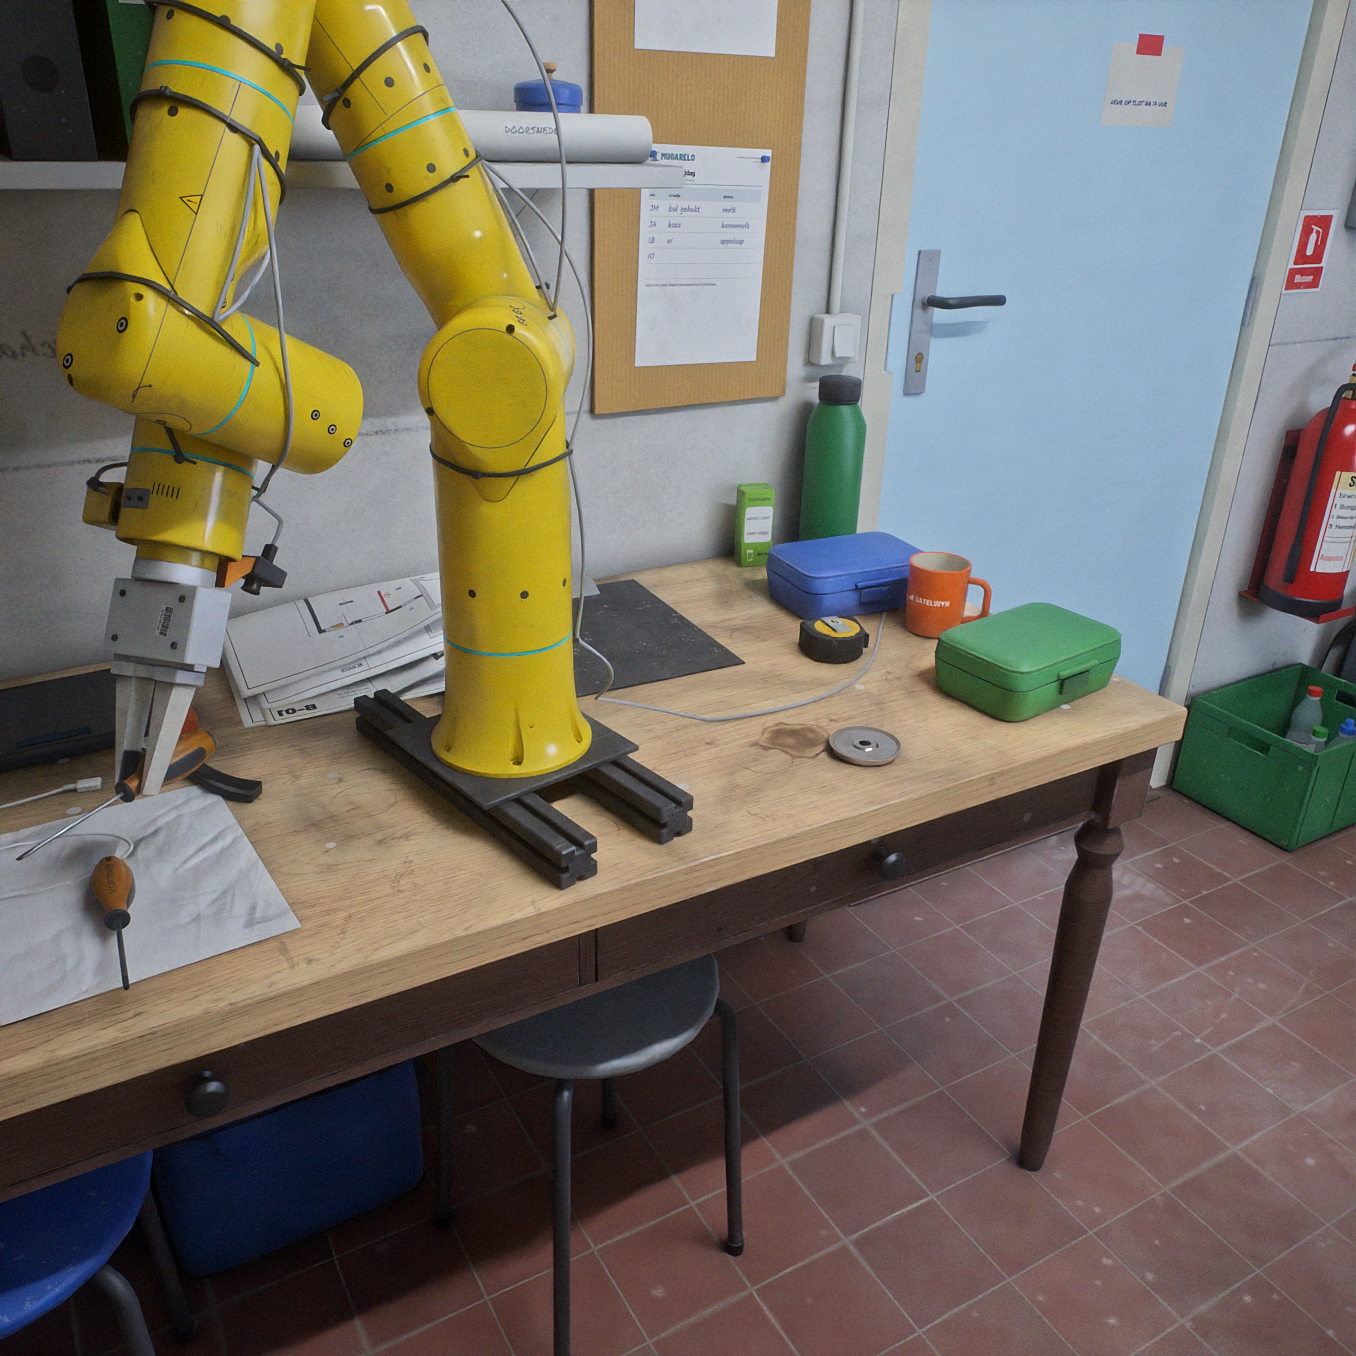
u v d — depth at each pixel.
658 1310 1.520
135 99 0.831
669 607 1.647
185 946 0.961
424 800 1.178
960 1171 1.735
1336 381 2.505
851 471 1.782
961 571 1.543
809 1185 1.704
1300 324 2.371
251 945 0.968
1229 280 2.253
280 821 1.136
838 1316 1.519
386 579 1.599
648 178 1.261
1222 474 2.431
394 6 0.960
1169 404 2.303
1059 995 1.594
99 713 1.289
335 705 1.352
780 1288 1.553
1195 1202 1.698
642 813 1.137
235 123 0.828
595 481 1.702
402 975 0.975
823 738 1.320
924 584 1.554
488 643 1.091
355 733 1.298
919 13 1.675
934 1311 1.530
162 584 0.969
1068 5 1.827
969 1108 1.846
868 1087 1.880
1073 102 1.904
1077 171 1.963
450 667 1.129
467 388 0.980
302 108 1.116
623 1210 1.656
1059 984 1.588
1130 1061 1.950
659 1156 1.743
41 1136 0.908
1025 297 2.012
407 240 1.018
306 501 1.504
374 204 1.018
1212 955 2.206
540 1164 1.724
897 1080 1.895
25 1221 1.087
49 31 0.959
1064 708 1.406
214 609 0.963
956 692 1.412
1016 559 2.253
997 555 2.222
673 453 1.750
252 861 1.071
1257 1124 1.834
